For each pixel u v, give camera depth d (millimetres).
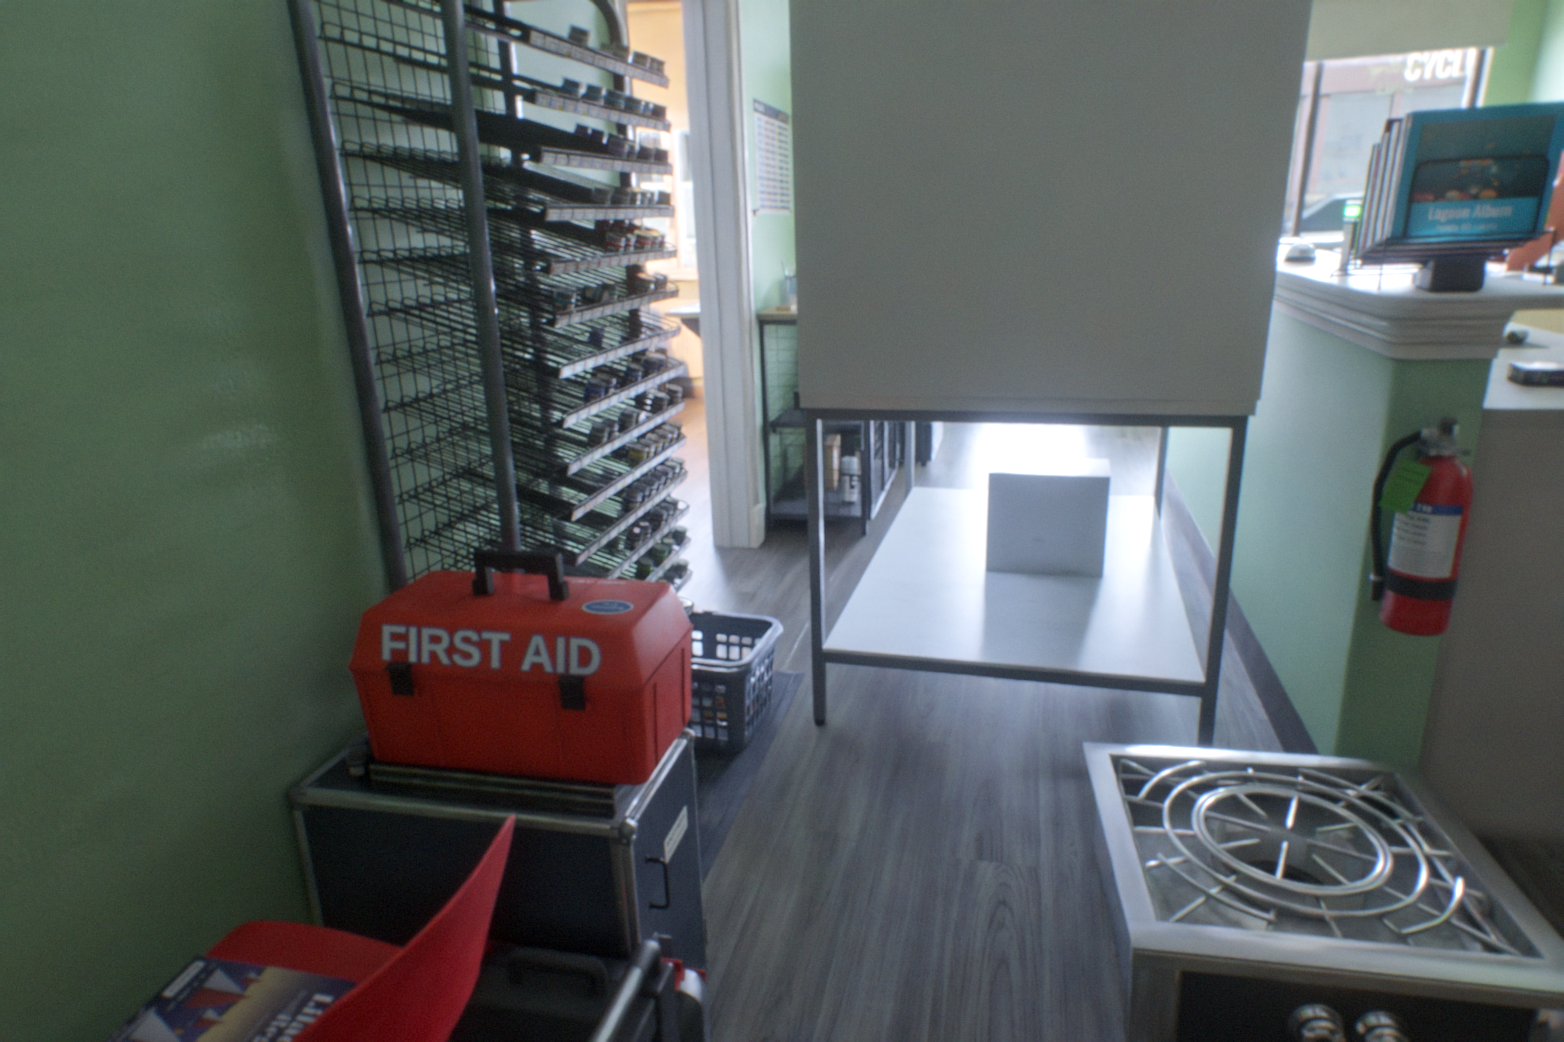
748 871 2028
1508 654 1968
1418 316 1765
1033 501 2916
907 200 2122
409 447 1709
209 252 1321
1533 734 2004
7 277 1072
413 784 1456
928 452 5132
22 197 1085
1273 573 2616
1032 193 2053
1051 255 2079
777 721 2616
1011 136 2032
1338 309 2110
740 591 3539
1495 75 5699
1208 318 2037
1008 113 2020
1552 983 1410
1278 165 1926
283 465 1462
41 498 1115
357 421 1617
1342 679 2047
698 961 1700
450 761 1443
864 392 2273
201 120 1304
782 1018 1661
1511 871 1983
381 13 1646
